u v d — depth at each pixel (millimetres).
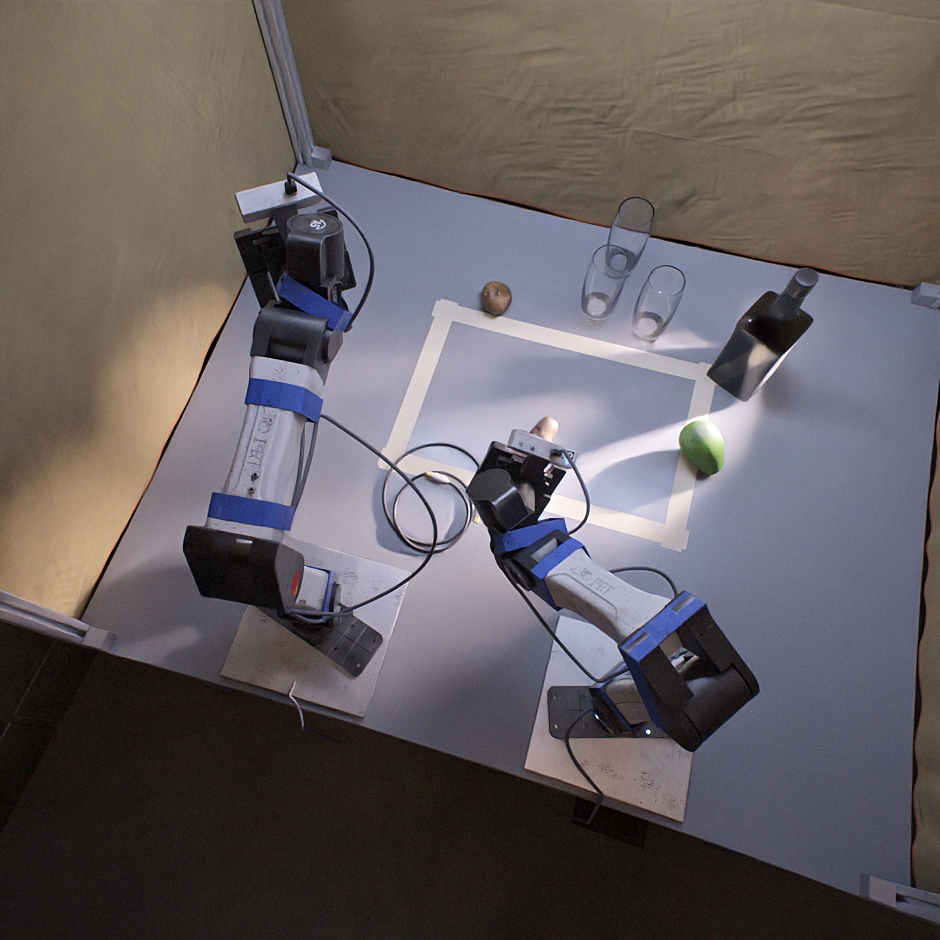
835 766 1123
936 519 1242
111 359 1088
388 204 1478
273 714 1811
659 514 1255
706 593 1209
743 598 1207
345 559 1214
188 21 1085
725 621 1194
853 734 1139
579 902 1682
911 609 1205
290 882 1691
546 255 1439
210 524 746
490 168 1421
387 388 1336
